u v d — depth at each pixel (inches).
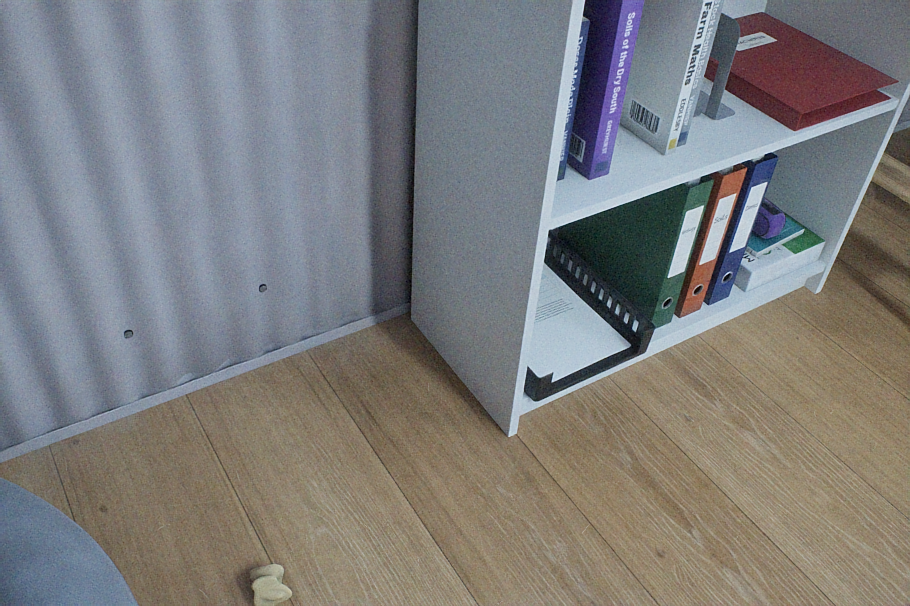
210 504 52.15
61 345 51.22
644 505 53.82
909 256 74.88
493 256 50.91
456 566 49.91
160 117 45.60
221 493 52.78
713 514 53.60
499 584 49.20
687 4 46.00
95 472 53.43
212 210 51.51
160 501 52.12
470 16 44.63
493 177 47.93
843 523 53.62
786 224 67.78
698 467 56.30
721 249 60.66
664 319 61.37
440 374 61.28
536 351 58.84
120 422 56.48
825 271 68.69
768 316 67.92
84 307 50.40
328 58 49.56
